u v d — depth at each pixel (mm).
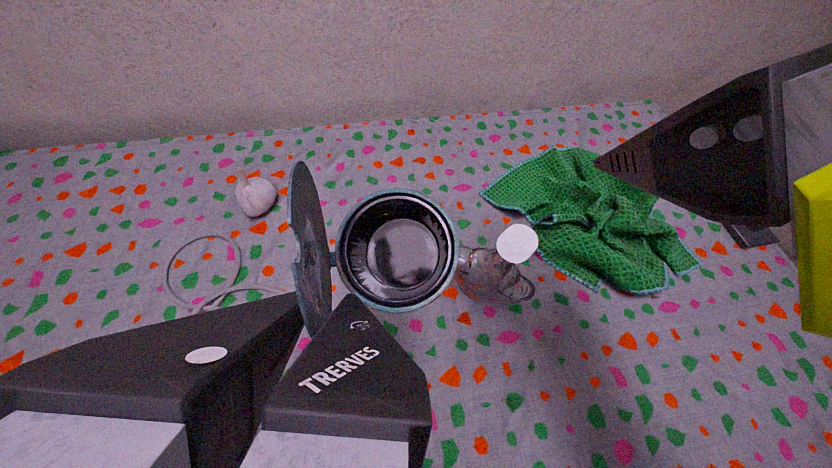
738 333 351
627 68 548
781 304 372
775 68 51
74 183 404
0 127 422
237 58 398
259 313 68
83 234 368
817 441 300
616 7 435
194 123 477
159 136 487
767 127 53
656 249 389
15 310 320
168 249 364
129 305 329
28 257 350
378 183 433
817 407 316
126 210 388
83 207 387
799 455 293
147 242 367
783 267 399
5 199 386
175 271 351
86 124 443
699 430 299
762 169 60
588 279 372
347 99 492
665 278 372
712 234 420
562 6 419
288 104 479
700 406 310
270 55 403
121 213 385
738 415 308
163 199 399
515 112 528
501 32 437
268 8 353
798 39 564
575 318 349
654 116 544
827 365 338
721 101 61
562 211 416
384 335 66
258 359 57
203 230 380
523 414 298
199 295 339
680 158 74
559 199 424
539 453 283
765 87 52
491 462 277
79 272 344
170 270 351
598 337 340
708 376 325
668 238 372
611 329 345
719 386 321
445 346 326
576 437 291
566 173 437
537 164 462
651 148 79
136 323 320
